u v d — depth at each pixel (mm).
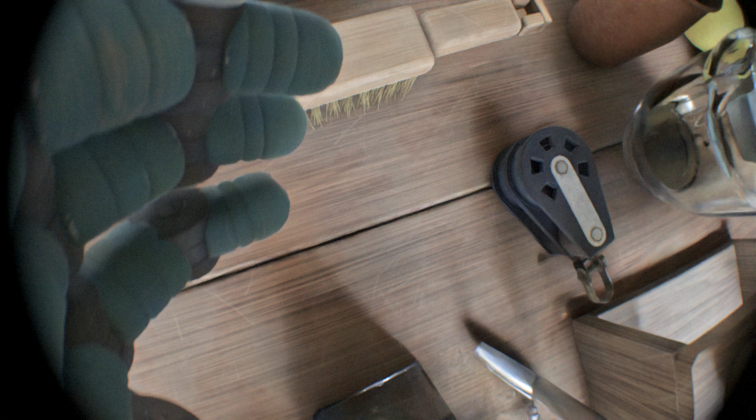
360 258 235
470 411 235
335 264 232
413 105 256
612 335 213
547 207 212
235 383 211
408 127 254
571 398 197
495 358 232
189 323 211
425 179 251
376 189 243
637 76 300
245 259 222
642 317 255
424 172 251
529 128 271
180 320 210
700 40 293
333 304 229
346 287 231
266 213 68
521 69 277
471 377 238
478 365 240
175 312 210
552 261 260
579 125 280
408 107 256
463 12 205
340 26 190
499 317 247
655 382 180
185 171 55
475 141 261
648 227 280
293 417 214
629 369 201
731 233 300
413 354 233
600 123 284
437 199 251
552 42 286
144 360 202
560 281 259
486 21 207
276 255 227
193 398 205
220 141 56
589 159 222
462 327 242
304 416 216
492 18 208
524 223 253
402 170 249
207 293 215
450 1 274
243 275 221
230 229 64
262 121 59
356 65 189
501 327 246
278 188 72
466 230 251
